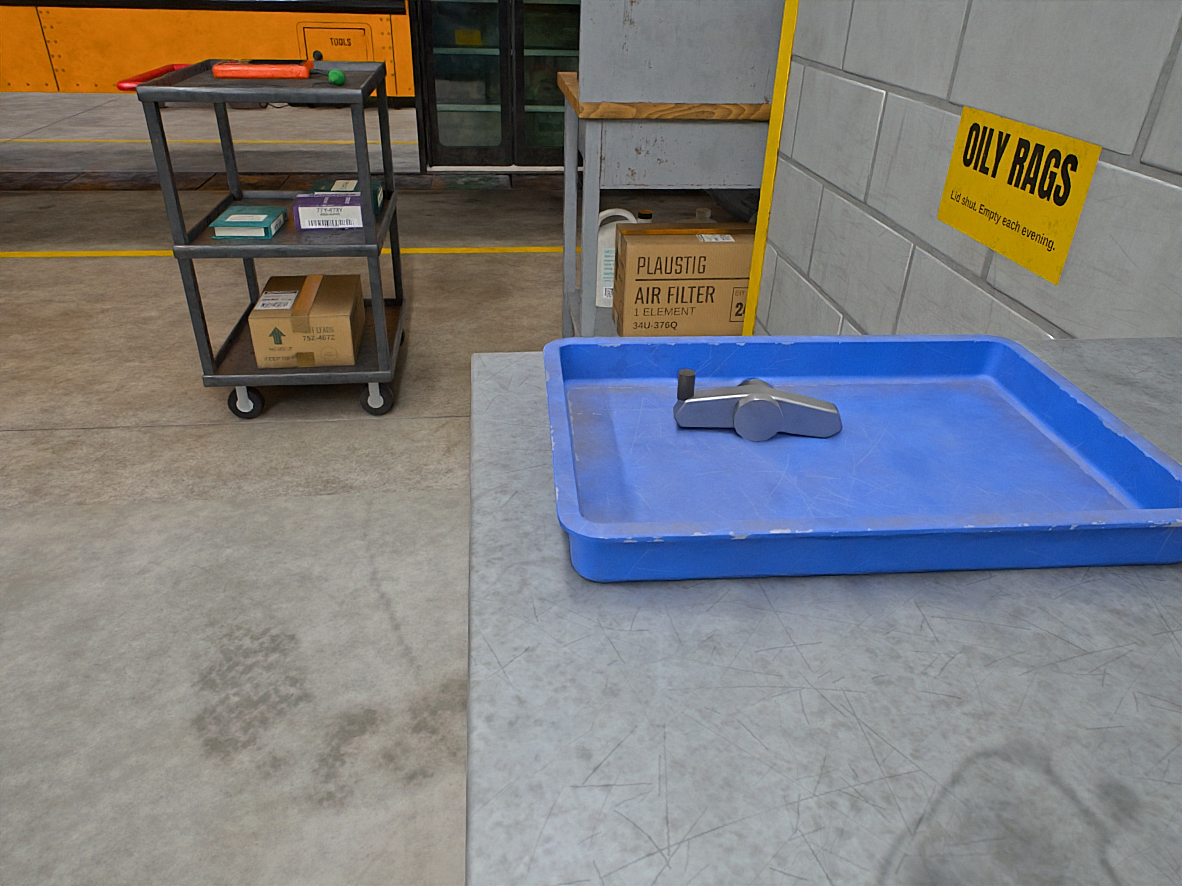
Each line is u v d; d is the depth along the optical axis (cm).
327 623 169.5
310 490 211.4
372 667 159.3
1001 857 31.4
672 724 36.5
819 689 38.5
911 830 32.3
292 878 122.6
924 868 31.0
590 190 210.8
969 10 116.0
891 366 66.0
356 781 137.3
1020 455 56.8
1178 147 81.7
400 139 620.2
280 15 349.8
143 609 171.7
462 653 163.2
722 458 55.4
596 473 53.4
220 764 139.4
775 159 193.1
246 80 222.6
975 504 51.4
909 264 134.9
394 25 356.6
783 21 185.0
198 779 136.8
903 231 136.5
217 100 195.6
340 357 242.4
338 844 127.5
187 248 211.8
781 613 43.0
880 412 61.8
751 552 44.0
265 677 156.4
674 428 58.8
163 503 204.7
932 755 35.4
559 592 44.0
